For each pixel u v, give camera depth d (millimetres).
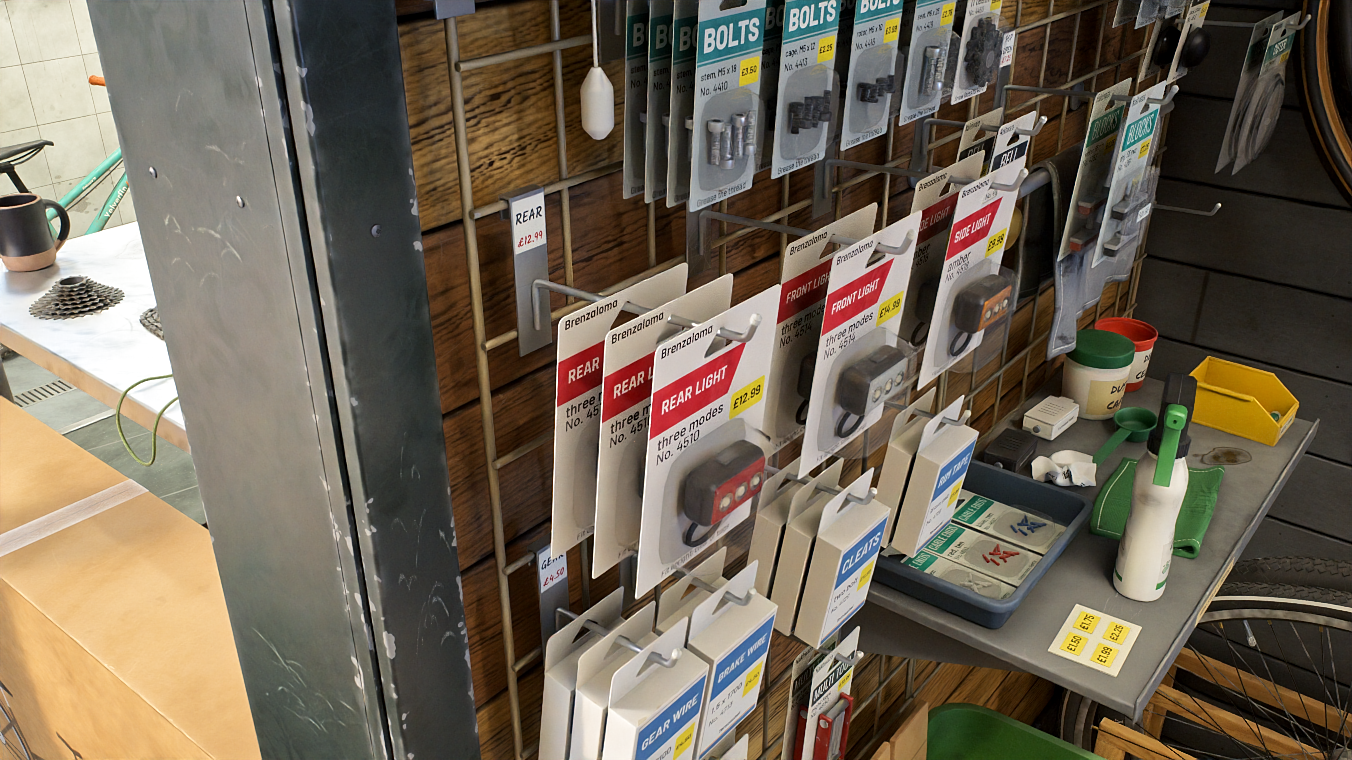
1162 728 1932
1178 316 1663
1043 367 1488
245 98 540
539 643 798
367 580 645
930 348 786
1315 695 1737
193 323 662
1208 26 1501
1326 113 1337
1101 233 993
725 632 733
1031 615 991
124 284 1824
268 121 535
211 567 1344
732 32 577
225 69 542
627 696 679
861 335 686
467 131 616
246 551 731
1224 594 1406
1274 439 1241
